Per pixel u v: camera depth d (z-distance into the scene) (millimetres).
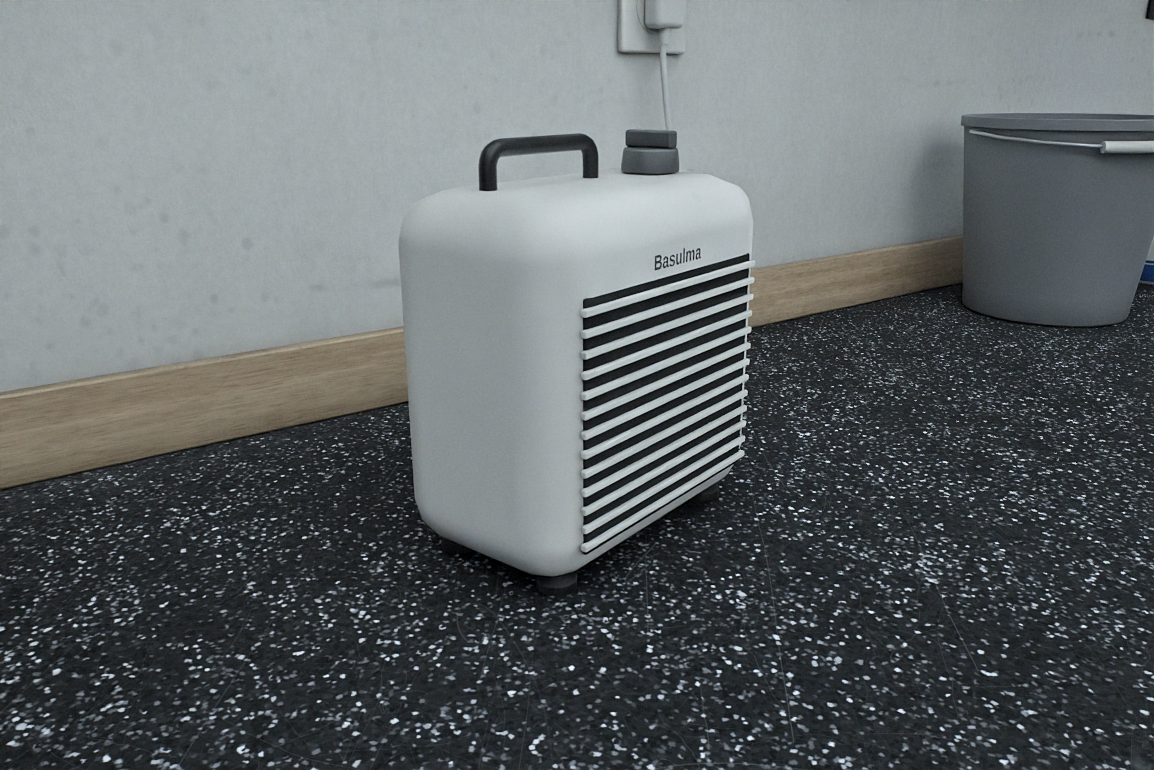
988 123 1070
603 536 509
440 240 480
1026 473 683
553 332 456
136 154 667
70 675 451
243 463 704
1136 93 1538
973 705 428
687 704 429
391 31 756
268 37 700
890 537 587
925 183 1248
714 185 562
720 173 1017
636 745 402
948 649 470
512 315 459
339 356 786
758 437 754
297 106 726
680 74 948
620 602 514
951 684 443
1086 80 1432
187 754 397
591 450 484
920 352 992
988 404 831
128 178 668
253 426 756
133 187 671
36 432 661
